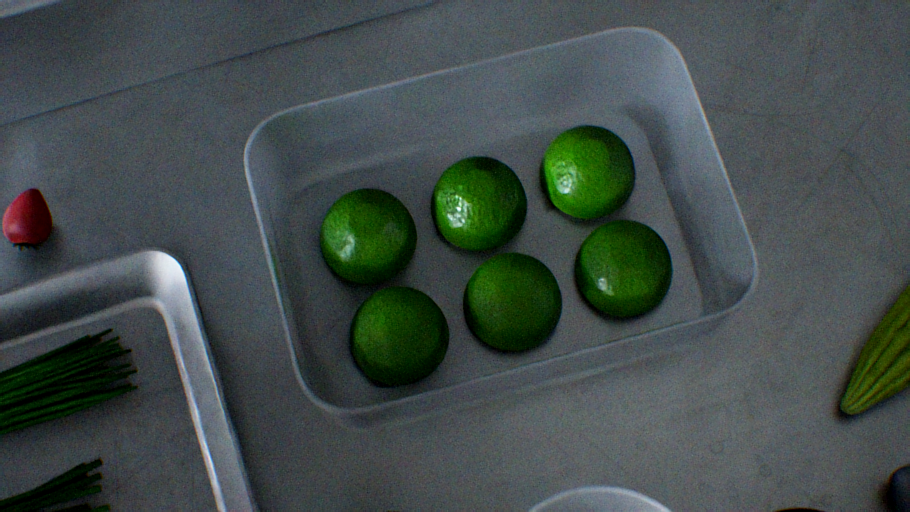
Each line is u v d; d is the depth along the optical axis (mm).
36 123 818
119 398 761
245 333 774
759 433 754
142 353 769
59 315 770
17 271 787
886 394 743
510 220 775
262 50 833
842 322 775
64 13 743
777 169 806
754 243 791
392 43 835
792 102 821
